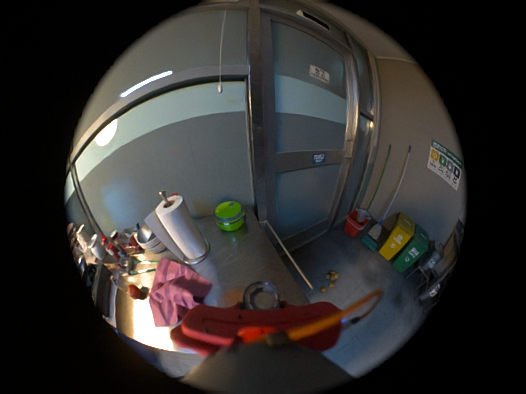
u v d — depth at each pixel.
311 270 1.081
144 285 0.227
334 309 0.088
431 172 0.429
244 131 3.499
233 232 0.525
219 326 0.076
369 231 1.335
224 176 3.395
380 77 0.554
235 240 0.486
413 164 0.693
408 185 0.830
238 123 3.291
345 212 1.706
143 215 0.674
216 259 0.402
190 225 0.342
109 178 1.713
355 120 0.780
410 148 0.665
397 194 1.025
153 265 0.321
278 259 0.406
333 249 1.266
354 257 1.107
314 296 0.834
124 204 0.490
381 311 0.430
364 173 1.272
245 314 0.107
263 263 0.394
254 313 0.111
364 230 1.432
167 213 0.266
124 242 0.305
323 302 0.119
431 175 0.436
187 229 0.328
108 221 1.419
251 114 0.478
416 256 0.478
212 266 0.375
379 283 0.714
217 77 0.341
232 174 3.495
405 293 0.399
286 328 0.078
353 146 0.918
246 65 0.334
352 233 1.345
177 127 2.537
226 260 0.402
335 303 0.722
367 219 1.373
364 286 0.766
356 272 0.938
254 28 0.190
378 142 1.116
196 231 0.376
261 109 0.482
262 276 0.350
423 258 0.410
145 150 2.297
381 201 1.309
